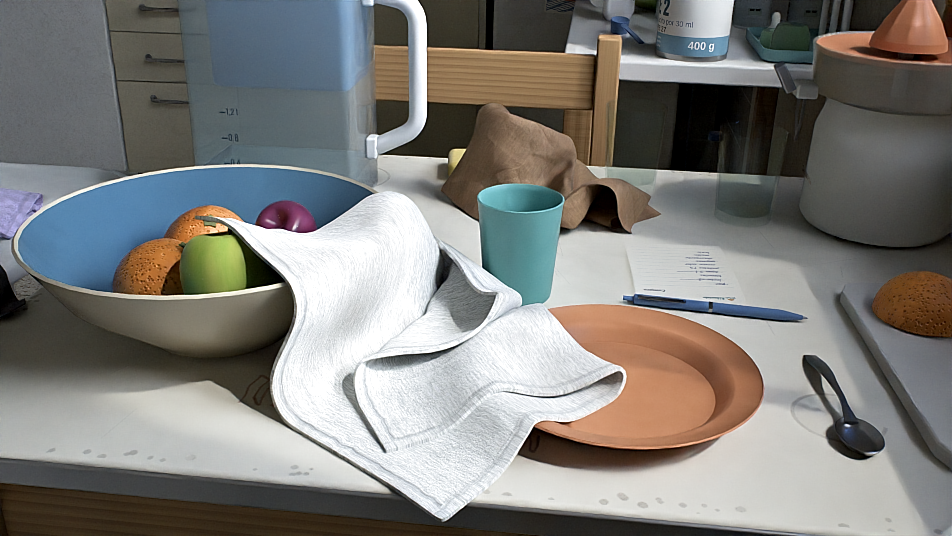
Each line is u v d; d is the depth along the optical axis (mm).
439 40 2797
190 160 3054
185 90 2960
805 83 891
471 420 578
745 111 2725
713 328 731
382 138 957
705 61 1293
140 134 3040
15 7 2913
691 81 1289
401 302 702
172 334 601
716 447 582
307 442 579
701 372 654
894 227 870
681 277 812
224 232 650
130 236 759
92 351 680
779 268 841
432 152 2939
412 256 698
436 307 718
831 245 895
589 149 1351
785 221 952
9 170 1075
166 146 3045
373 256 636
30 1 2899
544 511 528
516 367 625
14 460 563
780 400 635
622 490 541
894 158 848
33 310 739
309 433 584
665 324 693
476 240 890
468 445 566
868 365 681
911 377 642
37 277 593
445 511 520
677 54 1297
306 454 568
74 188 1045
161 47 2914
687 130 3344
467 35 2780
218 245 610
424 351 643
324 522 597
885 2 1472
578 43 1410
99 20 2896
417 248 704
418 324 698
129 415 604
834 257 867
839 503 533
